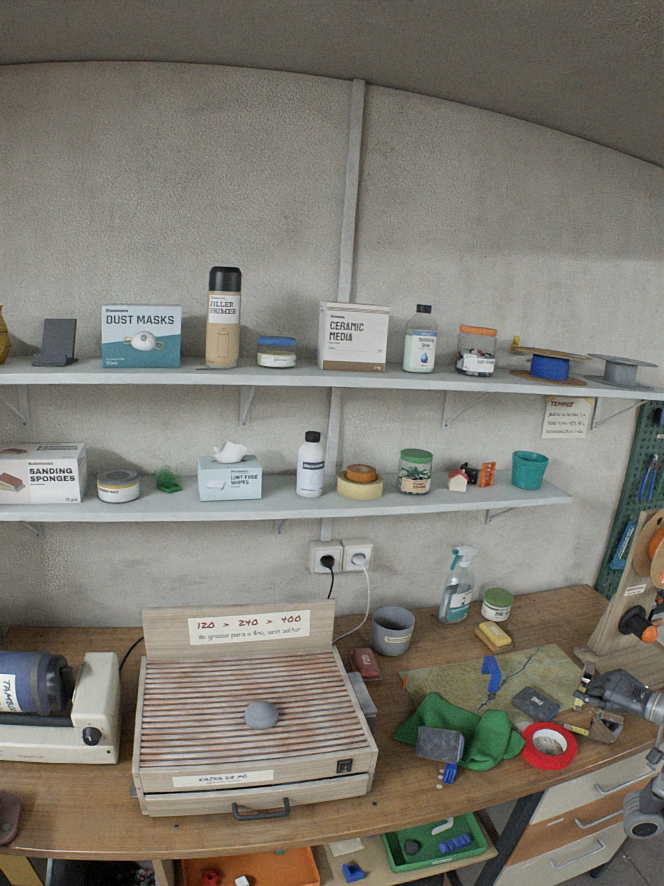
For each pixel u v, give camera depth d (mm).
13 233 975
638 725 990
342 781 803
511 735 983
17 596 1207
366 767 822
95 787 785
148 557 1264
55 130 931
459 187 1178
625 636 1233
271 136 1048
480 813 1178
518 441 1424
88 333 1080
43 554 1194
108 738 817
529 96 1008
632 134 1098
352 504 1129
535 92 979
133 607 1294
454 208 1191
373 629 1272
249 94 1008
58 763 819
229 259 1109
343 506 1115
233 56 934
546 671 1196
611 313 1383
